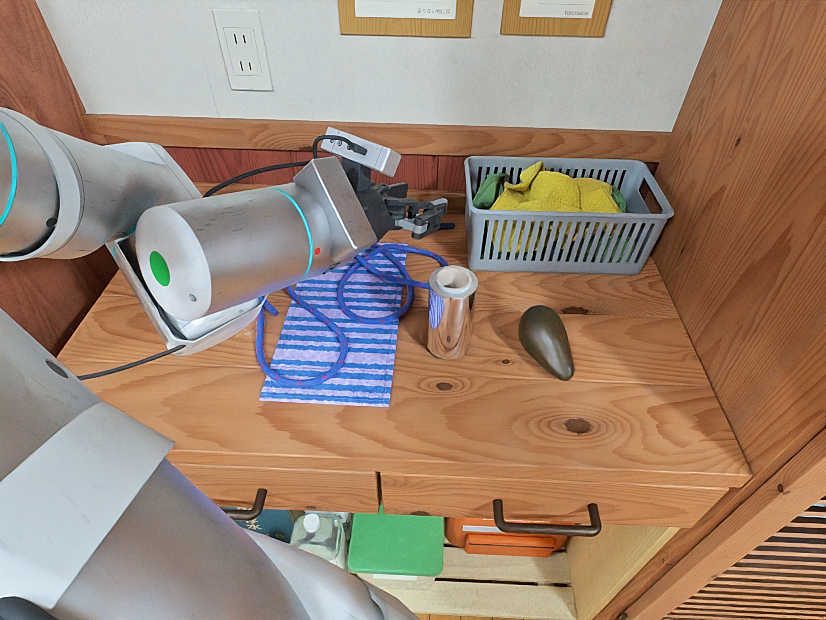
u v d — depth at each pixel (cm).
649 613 91.0
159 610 12.2
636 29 74.8
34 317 77.4
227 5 74.7
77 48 79.9
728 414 65.1
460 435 62.5
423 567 106.3
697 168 75.0
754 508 61.2
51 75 78.9
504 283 82.7
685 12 73.0
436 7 73.1
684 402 66.4
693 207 75.7
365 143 52.4
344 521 117.1
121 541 12.5
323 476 63.4
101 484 12.8
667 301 80.2
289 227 45.1
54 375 14.8
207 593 13.1
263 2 74.2
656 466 59.9
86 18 76.7
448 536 125.3
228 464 62.4
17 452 12.2
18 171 33.5
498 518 64.1
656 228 76.8
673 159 82.5
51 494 11.9
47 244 37.4
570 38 76.0
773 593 80.7
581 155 87.4
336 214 47.6
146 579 12.4
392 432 62.6
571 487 62.9
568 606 117.2
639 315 77.9
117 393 66.2
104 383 67.3
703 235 72.6
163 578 12.6
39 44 76.3
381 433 62.5
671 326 76.3
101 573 11.8
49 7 75.9
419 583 113.9
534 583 125.3
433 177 92.7
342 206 48.2
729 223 66.4
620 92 81.3
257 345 71.1
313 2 74.0
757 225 60.8
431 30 75.4
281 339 72.8
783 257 56.1
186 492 15.4
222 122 85.8
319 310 77.1
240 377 68.4
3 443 12.1
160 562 12.8
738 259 64.2
